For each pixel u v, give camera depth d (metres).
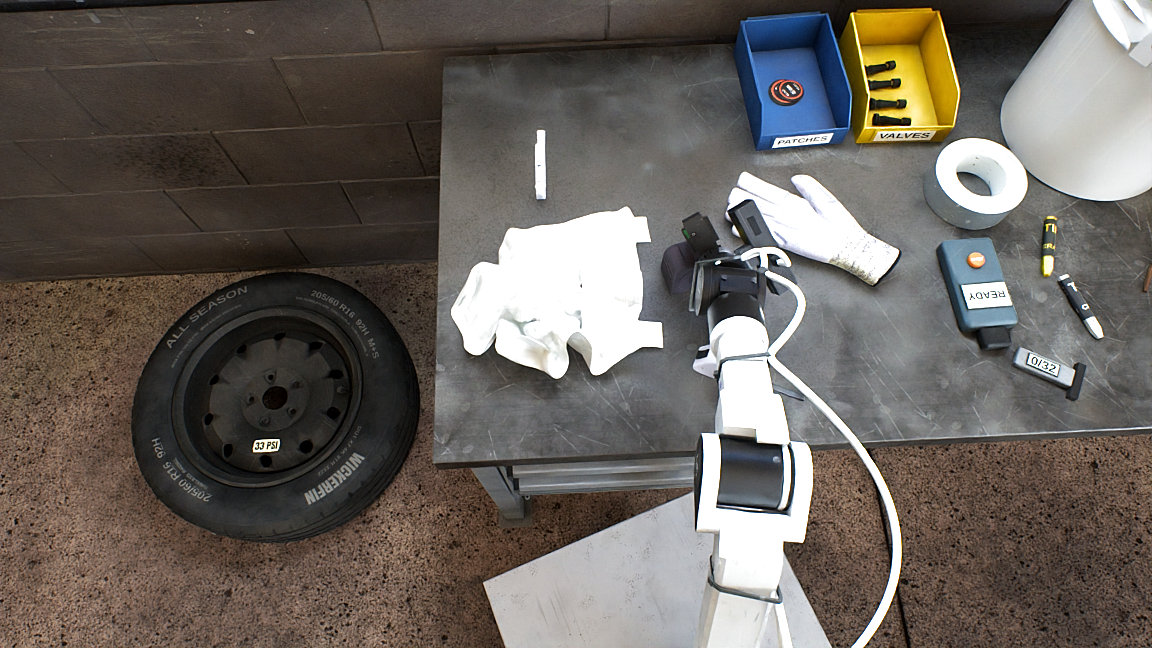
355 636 1.711
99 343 2.001
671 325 1.072
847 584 1.740
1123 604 1.715
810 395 0.699
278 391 1.942
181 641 1.712
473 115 1.220
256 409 1.768
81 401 1.939
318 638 1.711
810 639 0.888
